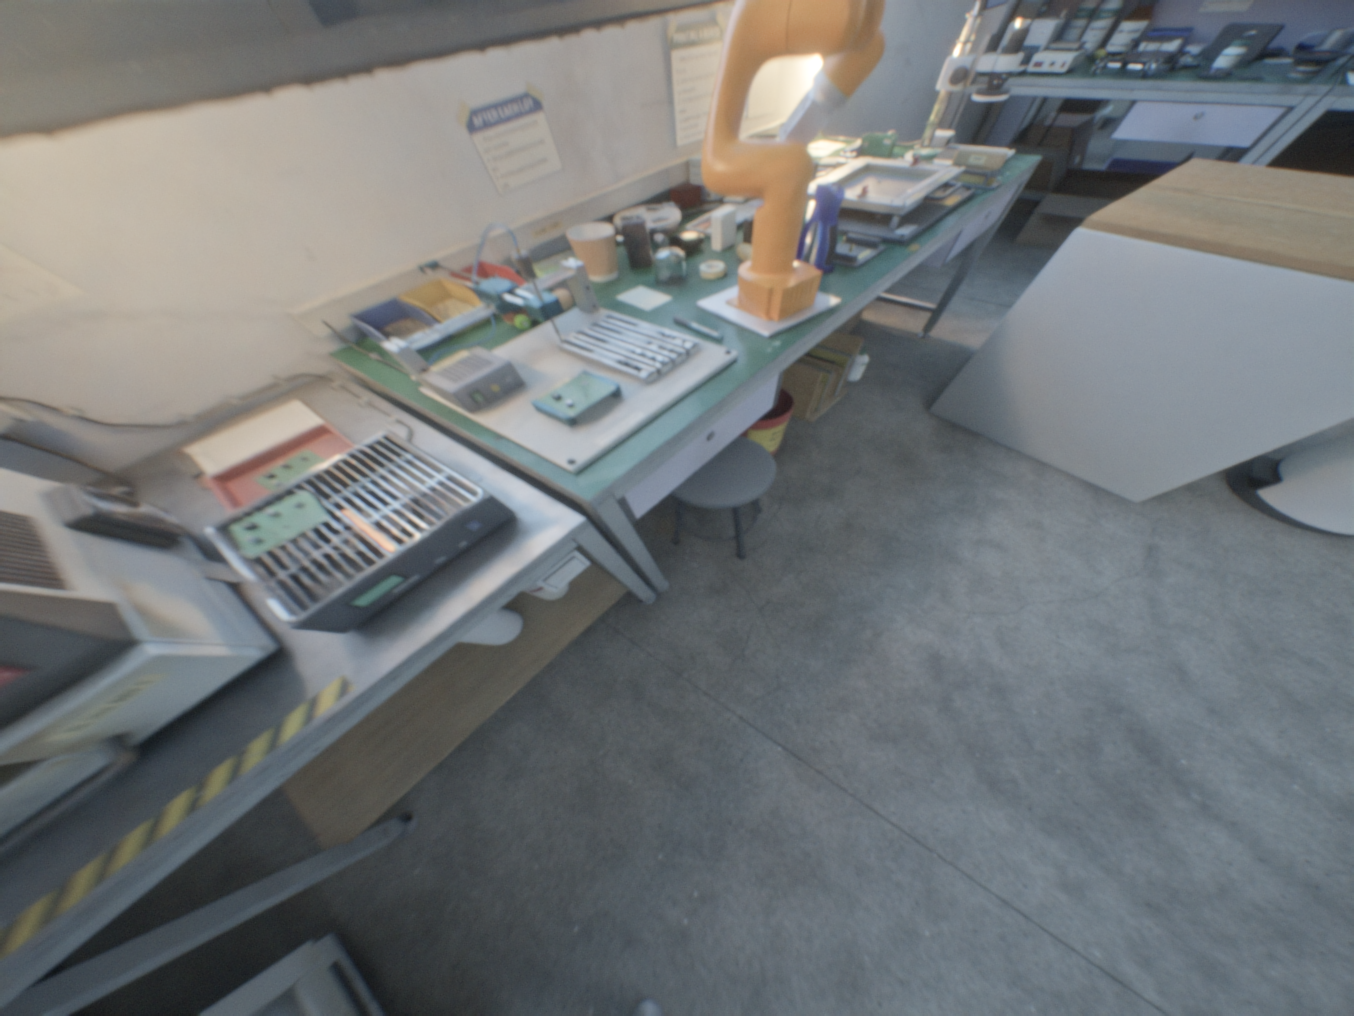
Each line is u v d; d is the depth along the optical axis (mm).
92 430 669
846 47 533
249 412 785
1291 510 1210
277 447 684
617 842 884
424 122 723
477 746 1010
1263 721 939
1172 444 1114
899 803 893
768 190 605
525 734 1019
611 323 771
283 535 501
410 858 890
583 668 1105
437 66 691
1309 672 991
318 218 703
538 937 805
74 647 337
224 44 539
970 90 1791
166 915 860
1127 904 781
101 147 520
